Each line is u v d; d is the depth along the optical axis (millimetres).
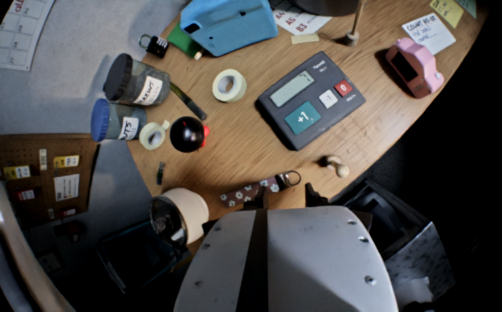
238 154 277
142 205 1068
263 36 238
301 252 67
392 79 212
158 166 327
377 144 226
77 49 150
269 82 258
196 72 289
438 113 878
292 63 247
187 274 58
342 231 81
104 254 743
